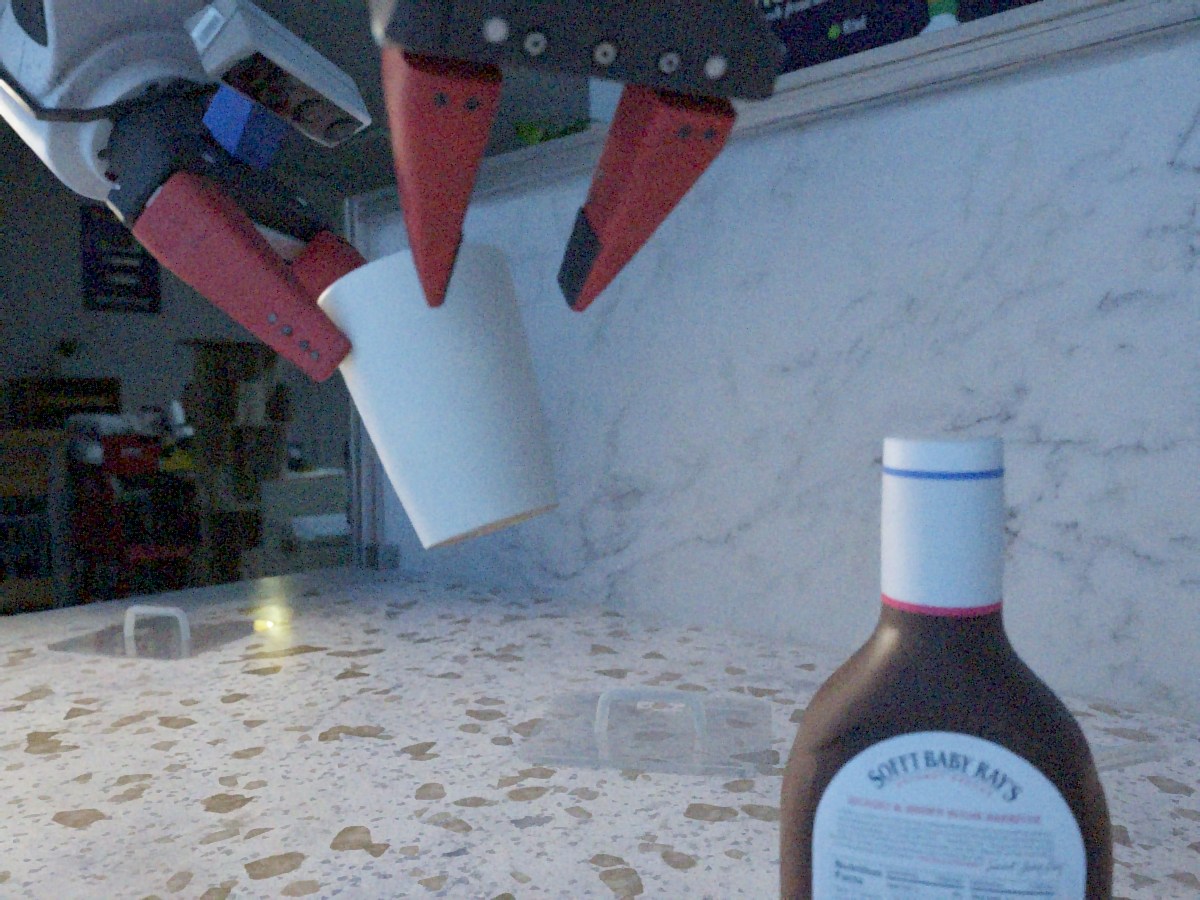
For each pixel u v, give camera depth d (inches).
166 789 24.36
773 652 37.21
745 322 40.24
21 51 14.63
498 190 49.73
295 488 101.37
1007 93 32.54
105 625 43.02
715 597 41.92
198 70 16.35
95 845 21.26
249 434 146.49
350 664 36.07
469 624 42.51
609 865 20.10
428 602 47.39
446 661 36.36
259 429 146.58
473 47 9.28
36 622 44.00
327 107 16.02
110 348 226.91
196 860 20.51
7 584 123.84
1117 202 30.37
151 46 15.29
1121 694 30.89
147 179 13.57
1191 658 29.49
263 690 32.85
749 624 40.75
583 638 39.75
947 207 34.13
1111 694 31.10
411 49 9.20
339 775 25.18
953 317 34.14
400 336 13.43
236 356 145.51
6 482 112.33
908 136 35.01
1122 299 30.39
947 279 34.24
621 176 11.65
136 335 231.06
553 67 9.72
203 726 29.17
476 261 13.90
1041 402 32.21
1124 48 30.05
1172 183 29.30
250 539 145.60
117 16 14.50
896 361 35.69
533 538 49.86
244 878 19.70
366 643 39.26
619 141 11.66
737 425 40.74
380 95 194.23
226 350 144.24
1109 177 30.50
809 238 37.99
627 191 11.60
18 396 207.73
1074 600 31.75
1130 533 30.51
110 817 22.72
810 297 38.07
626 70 10.02
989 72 32.39
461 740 27.73
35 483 113.68
